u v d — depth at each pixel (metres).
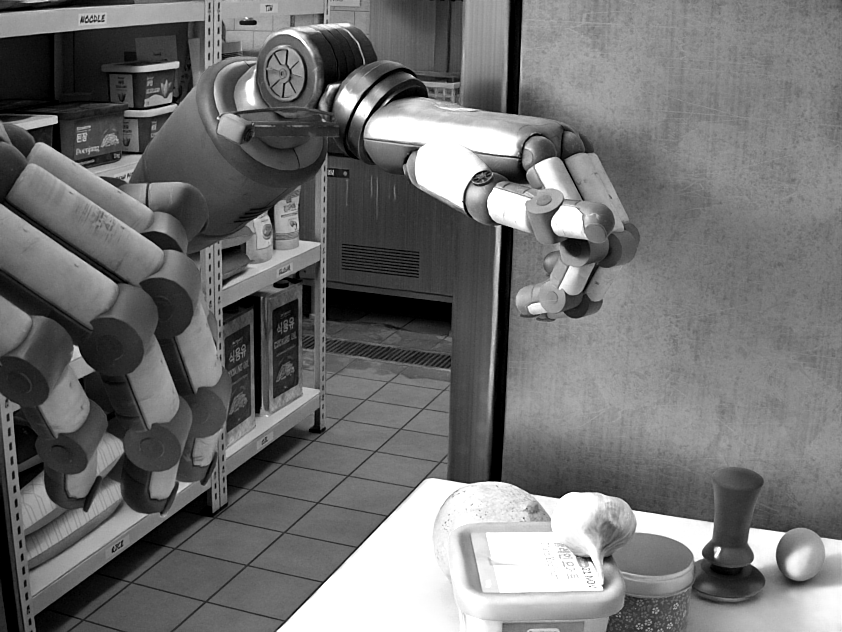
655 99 1.151
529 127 0.932
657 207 1.176
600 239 0.862
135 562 2.838
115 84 2.671
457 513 0.960
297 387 3.602
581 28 1.159
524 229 0.901
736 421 1.199
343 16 5.274
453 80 5.035
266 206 1.174
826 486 1.181
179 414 0.487
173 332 0.494
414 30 5.122
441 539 0.957
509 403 1.280
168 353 0.498
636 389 1.228
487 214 0.921
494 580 0.813
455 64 5.096
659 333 1.205
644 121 1.160
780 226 1.137
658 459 1.237
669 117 1.150
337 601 0.978
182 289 0.486
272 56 1.064
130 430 0.475
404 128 0.985
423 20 5.097
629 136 1.168
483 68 1.204
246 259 3.199
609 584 0.809
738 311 1.172
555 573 0.824
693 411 1.212
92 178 0.515
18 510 2.315
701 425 1.212
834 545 1.086
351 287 4.803
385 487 3.330
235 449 3.214
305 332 4.731
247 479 3.349
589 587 0.804
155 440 0.477
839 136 1.097
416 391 4.105
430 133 0.968
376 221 4.685
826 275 1.132
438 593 0.996
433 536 0.972
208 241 1.212
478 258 1.254
